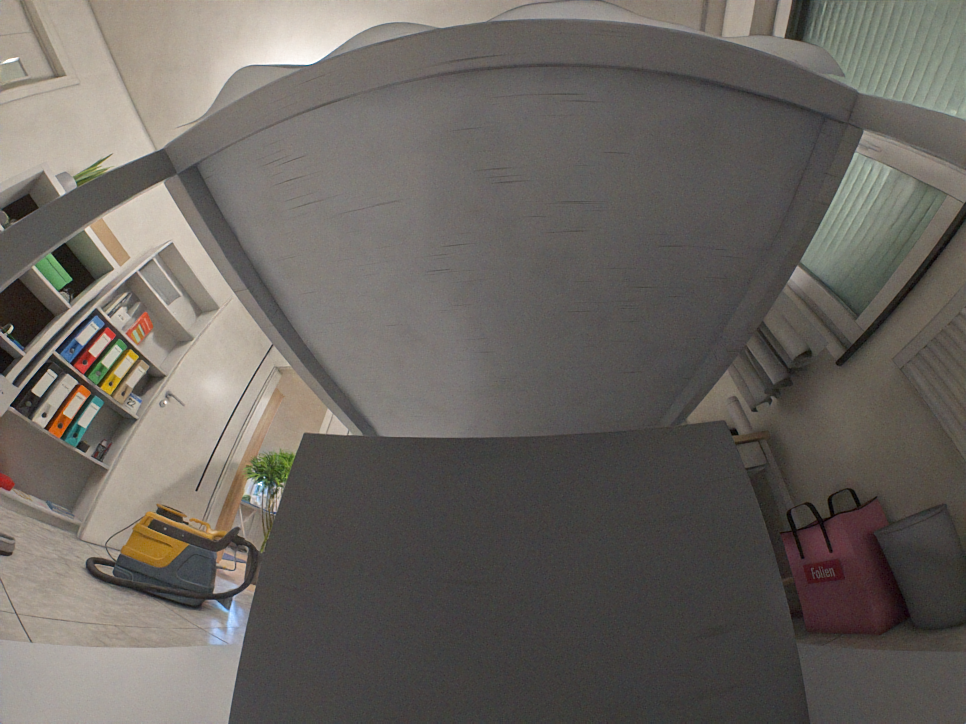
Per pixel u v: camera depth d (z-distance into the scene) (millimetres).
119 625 325
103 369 996
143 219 1330
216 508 1765
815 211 235
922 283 355
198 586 740
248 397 2272
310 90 199
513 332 504
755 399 1038
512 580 150
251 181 295
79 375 854
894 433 457
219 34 850
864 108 119
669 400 659
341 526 180
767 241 318
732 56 146
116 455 1038
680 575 133
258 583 150
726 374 1440
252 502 4137
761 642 92
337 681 110
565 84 223
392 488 198
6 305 512
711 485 166
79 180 733
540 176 303
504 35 170
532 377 601
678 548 145
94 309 953
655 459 188
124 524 941
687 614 117
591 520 168
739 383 1143
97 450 941
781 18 537
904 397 432
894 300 449
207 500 1682
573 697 99
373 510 188
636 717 85
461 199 331
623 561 147
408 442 223
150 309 1455
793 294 990
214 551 864
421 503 189
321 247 381
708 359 519
